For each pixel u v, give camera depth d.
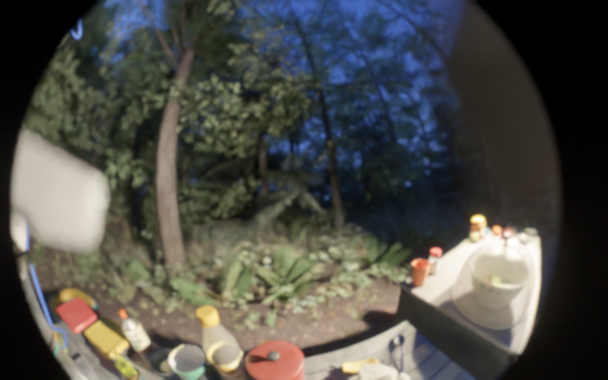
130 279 1.502
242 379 0.156
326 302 1.439
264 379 0.130
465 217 2.370
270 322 1.161
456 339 0.131
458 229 1.833
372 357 0.199
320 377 0.180
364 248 2.328
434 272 0.392
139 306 1.106
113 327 0.148
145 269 1.821
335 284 1.836
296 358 0.173
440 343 0.179
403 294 0.414
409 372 0.115
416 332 0.213
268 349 0.196
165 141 1.716
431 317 0.257
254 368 0.151
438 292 0.294
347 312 1.238
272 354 0.172
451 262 0.408
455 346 0.121
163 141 1.696
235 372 0.153
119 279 1.468
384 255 1.770
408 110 2.102
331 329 1.049
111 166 1.454
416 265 0.416
